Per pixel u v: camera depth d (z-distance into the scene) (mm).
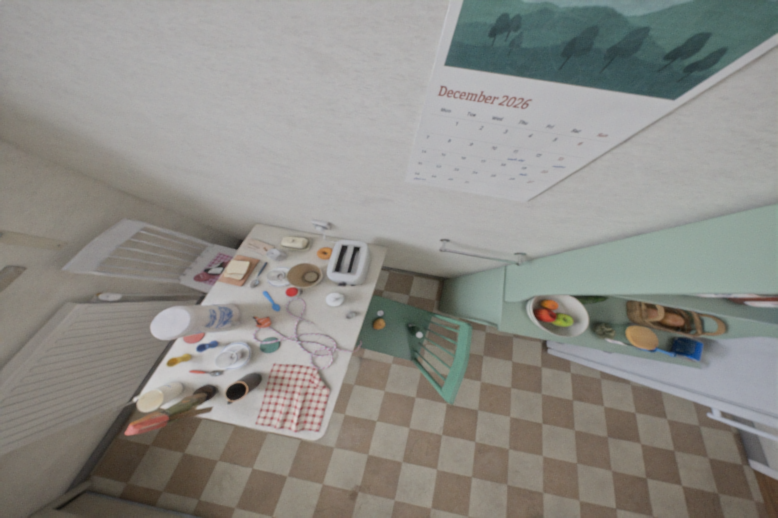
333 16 190
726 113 207
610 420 1346
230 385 664
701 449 1304
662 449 1295
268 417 701
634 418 1356
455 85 225
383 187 469
